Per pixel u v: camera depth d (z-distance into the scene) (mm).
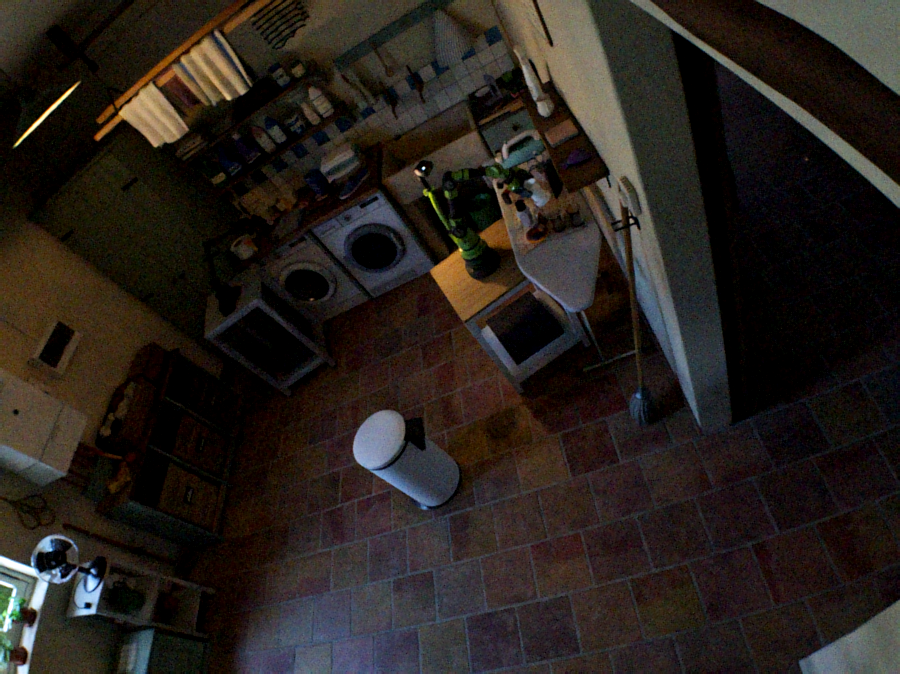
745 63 399
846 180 2548
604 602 2007
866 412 1894
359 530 2829
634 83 990
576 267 1989
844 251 2335
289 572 2892
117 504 2811
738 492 1993
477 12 3056
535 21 1565
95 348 3332
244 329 3858
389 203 3377
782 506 1875
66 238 3323
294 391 3897
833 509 1769
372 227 3517
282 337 4383
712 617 1778
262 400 4040
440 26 3041
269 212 3817
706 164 1169
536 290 3249
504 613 2178
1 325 2753
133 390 3194
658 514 2107
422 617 2349
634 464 2288
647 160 1130
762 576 1772
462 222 2255
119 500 2804
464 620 2246
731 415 2086
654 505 2139
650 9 566
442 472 2552
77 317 3283
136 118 2353
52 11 1813
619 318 2802
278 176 3797
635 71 970
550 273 2040
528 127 3112
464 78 3367
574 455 2462
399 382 3378
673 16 504
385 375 3486
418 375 3326
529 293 2911
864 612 1517
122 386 3232
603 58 952
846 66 268
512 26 2721
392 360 3542
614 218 2078
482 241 2351
